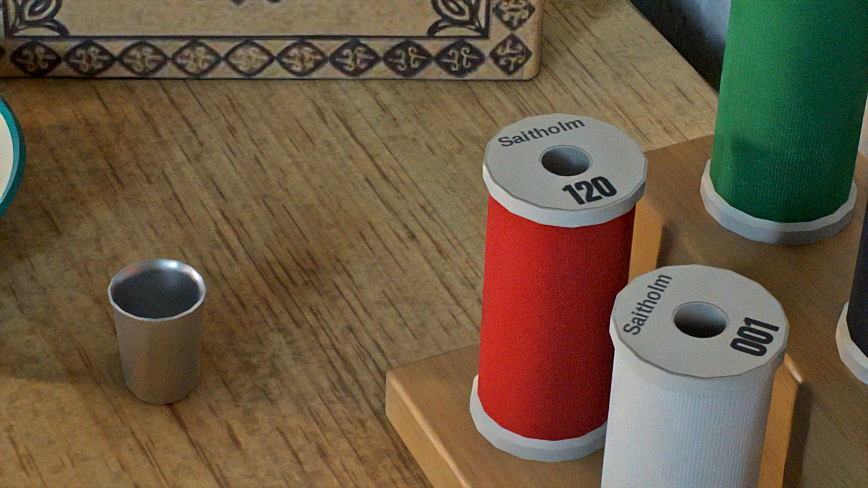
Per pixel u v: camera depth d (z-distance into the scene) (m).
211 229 0.507
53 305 0.486
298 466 0.453
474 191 0.520
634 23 0.571
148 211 0.511
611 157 0.415
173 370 0.458
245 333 0.482
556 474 0.436
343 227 0.509
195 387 0.469
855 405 0.400
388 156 0.528
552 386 0.429
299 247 0.503
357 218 0.511
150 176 0.520
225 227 0.507
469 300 0.492
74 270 0.495
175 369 0.458
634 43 0.565
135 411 0.463
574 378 0.429
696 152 0.453
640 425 0.384
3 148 0.500
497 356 0.431
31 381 0.469
